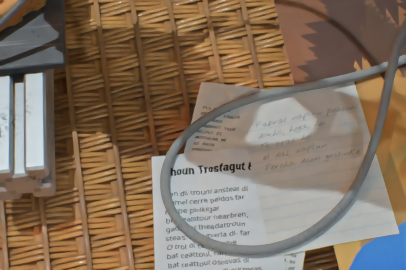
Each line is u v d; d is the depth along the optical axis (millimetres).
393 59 613
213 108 665
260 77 691
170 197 629
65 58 650
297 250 611
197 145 652
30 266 638
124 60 710
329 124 651
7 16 629
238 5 725
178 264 611
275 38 710
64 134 681
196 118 662
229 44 711
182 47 714
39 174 620
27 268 637
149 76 703
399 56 613
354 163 636
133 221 649
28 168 616
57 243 643
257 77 691
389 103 657
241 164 642
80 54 714
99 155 674
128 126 683
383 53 676
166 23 723
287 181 634
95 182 663
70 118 684
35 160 618
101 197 658
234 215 624
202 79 697
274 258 610
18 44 653
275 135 651
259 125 656
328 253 628
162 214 629
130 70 707
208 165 643
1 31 659
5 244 641
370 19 690
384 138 645
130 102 693
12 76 650
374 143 628
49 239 646
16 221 653
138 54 707
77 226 647
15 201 660
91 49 714
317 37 686
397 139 644
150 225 646
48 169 621
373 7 695
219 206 629
